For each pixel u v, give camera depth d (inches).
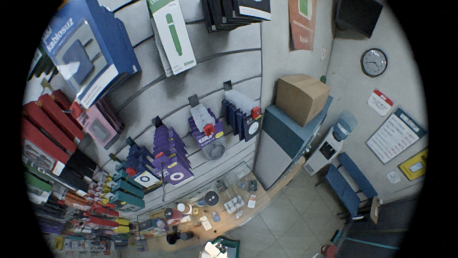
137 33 3.61
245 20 4.07
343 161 32.77
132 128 8.25
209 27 5.95
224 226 27.62
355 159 25.22
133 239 30.09
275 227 44.04
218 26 5.06
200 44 7.25
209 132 8.74
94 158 5.73
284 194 56.66
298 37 11.18
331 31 12.61
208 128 8.41
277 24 8.64
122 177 7.59
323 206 39.59
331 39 15.71
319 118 14.75
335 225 25.84
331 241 20.32
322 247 20.92
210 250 14.38
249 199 32.44
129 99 6.76
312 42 13.39
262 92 16.64
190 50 5.07
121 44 2.46
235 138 19.46
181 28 3.76
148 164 9.35
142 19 3.05
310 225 35.79
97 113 3.45
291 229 39.54
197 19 5.37
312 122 14.52
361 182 18.70
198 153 16.67
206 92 11.02
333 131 35.79
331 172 39.64
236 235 46.11
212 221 29.28
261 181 38.40
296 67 16.81
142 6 2.26
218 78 10.62
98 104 3.55
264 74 14.25
